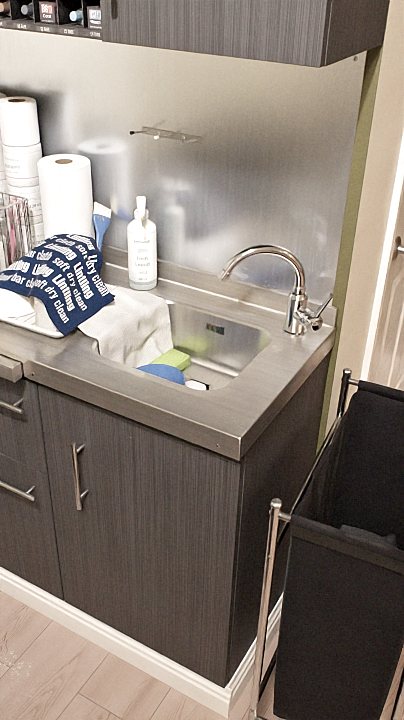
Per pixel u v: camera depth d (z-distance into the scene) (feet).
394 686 5.986
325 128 4.598
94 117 5.491
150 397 4.426
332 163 4.683
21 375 4.866
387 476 5.549
